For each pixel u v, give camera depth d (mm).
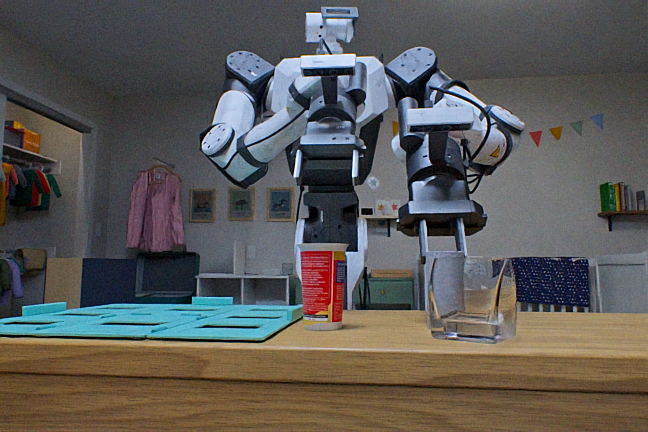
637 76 3946
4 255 4139
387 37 3358
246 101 1099
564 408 441
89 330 544
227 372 480
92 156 4161
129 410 492
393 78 1135
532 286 3704
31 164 4047
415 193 690
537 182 3952
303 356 472
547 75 4018
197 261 4166
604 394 438
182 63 3793
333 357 468
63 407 501
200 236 4265
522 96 4045
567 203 3903
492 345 486
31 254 4000
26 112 4398
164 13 3045
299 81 908
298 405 471
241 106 1079
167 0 2896
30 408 506
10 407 509
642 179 3851
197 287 3798
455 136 771
